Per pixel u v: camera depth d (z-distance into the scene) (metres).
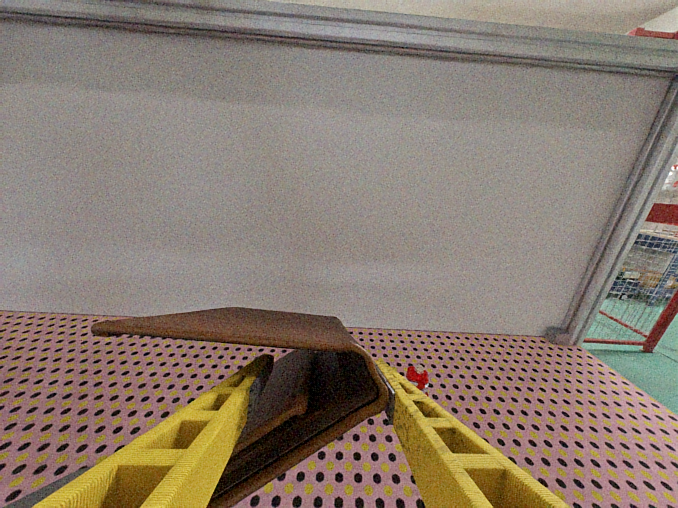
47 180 0.528
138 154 0.512
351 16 0.404
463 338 0.659
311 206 0.555
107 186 0.534
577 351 0.638
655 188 0.511
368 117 0.492
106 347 0.539
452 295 0.643
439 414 0.060
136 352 0.531
